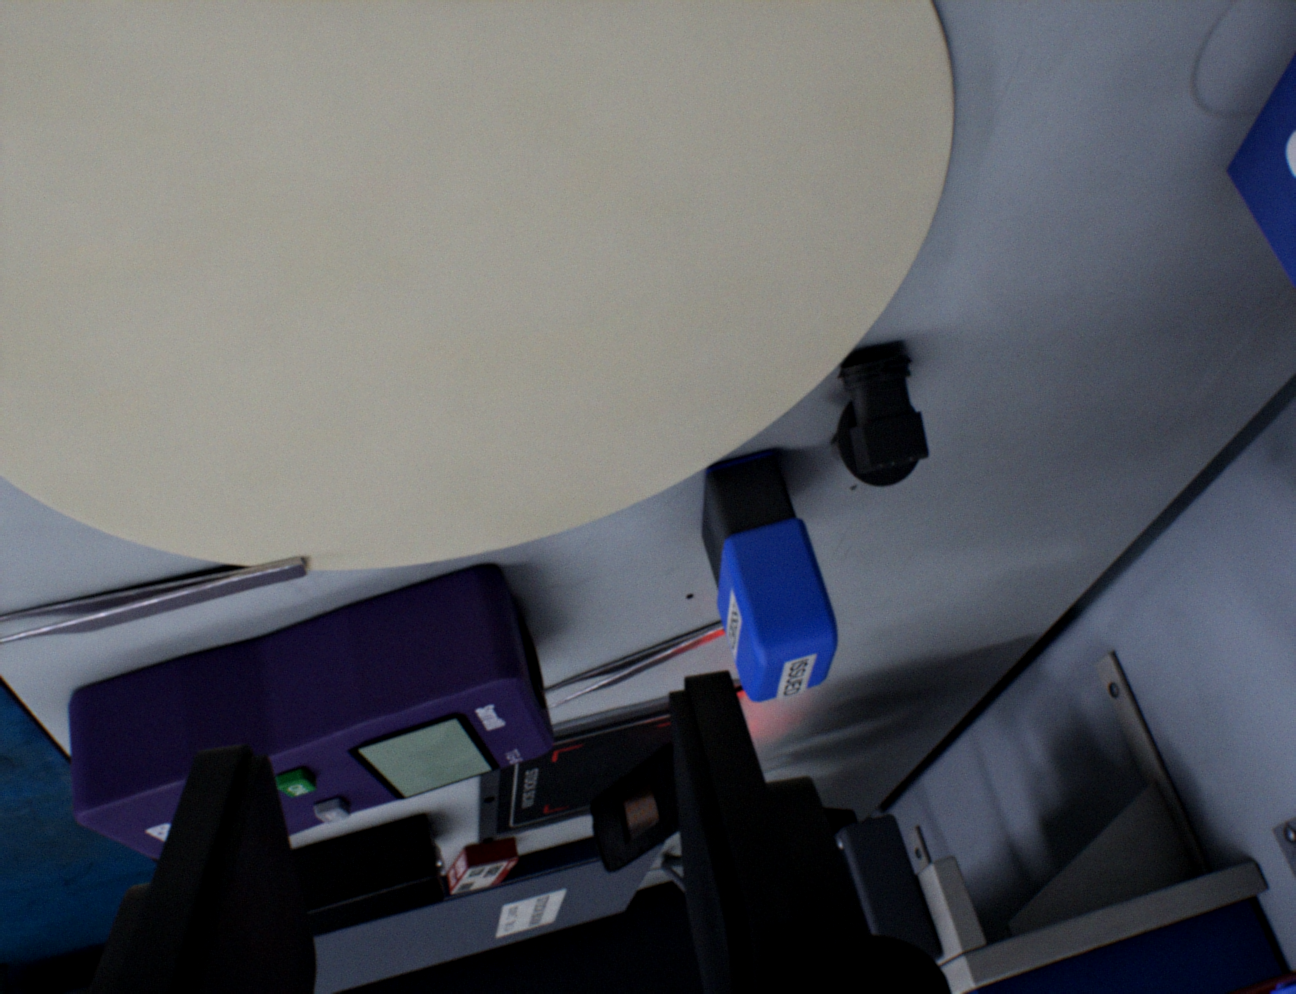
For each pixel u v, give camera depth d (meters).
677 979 1.075
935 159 0.329
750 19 0.269
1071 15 0.302
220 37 0.234
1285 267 0.363
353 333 0.320
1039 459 0.531
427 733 0.452
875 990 0.098
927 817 1.058
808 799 0.127
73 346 0.294
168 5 0.225
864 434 0.403
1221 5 0.315
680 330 0.362
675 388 0.389
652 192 0.307
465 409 0.365
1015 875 0.920
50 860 3.248
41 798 2.881
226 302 0.296
